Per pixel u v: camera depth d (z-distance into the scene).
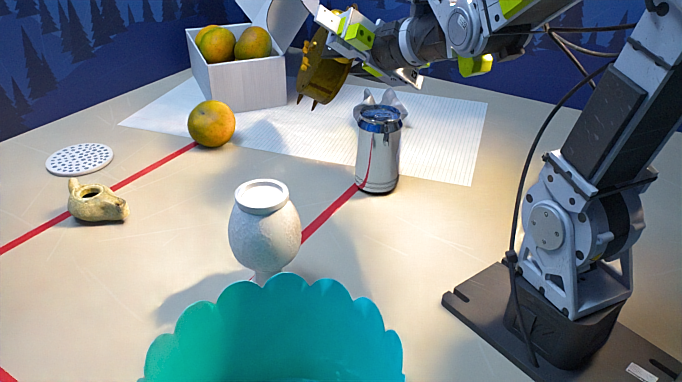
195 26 1.174
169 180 0.788
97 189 0.703
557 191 0.437
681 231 0.696
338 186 0.780
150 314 0.560
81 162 0.816
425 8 0.614
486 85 1.105
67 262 0.629
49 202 0.735
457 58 0.583
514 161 0.850
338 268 0.626
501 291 0.582
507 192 0.772
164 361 0.387
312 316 0.454
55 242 0.661
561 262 0.452
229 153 0.861
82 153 0.840
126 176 0.796
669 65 0.331
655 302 0.585
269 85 0.989
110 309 0.565
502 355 0.520
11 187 0.767
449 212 0.727
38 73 0.903
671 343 0.535
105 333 0.537
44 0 0.874
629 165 0.416
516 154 0.871
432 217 0.716
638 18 0.899
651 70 0.344
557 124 0.970
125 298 0.580
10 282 0.599
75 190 0.691
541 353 0.505
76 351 0.517
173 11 1.109
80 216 0.677
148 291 0.589
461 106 1.033
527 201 0.485
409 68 0.646
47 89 0.925
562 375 0.488
